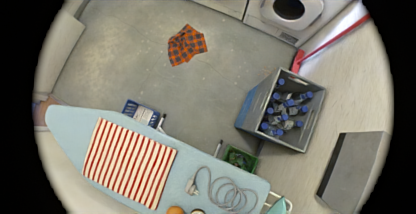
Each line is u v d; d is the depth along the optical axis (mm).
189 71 1500
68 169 619
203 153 593
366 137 389
